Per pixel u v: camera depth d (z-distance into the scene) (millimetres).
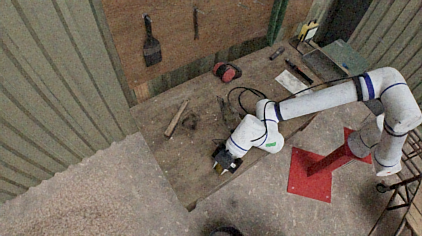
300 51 1456
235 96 1198
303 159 1897
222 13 970
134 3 679
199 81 1247
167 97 1172
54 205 1541
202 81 1248
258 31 1263
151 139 1027
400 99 535
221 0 898
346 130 1282
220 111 1137
